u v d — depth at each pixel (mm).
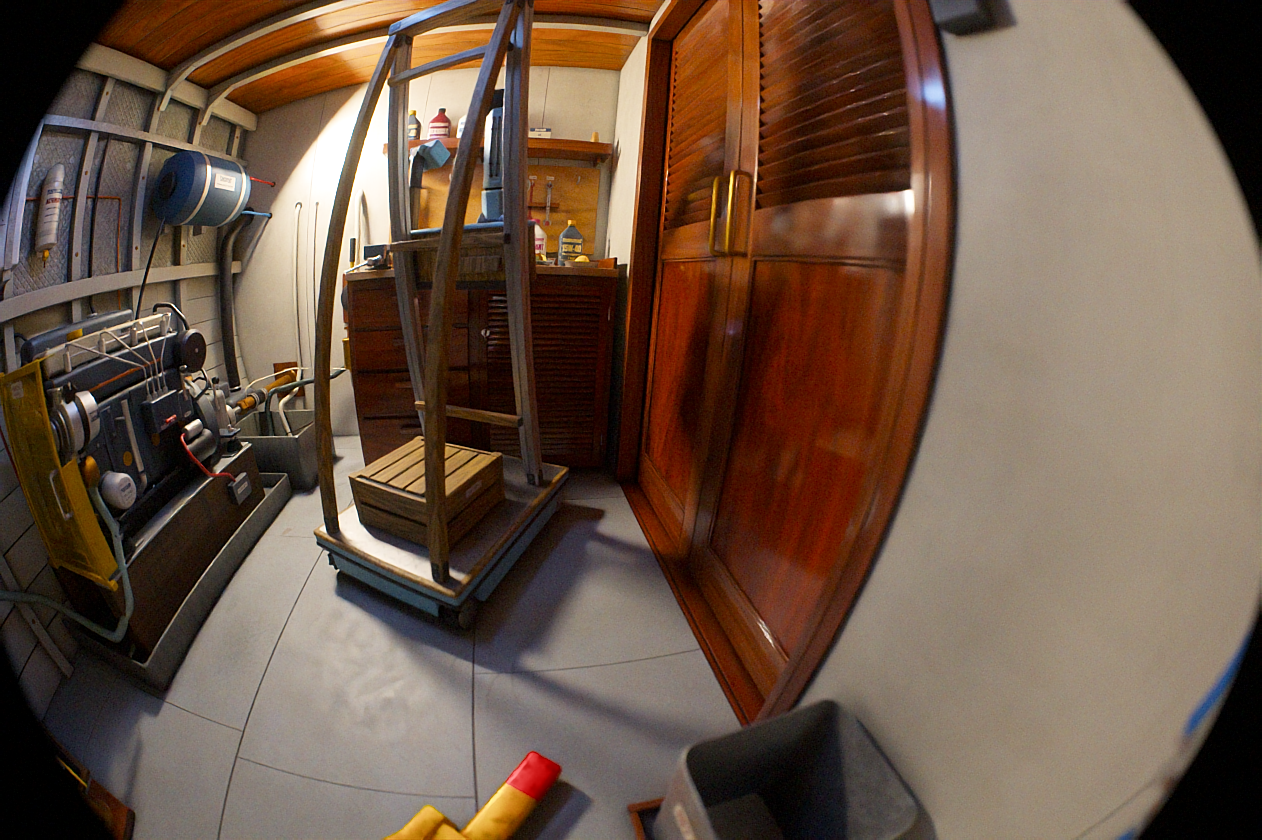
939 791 248
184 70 423
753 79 730
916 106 295
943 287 335
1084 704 130
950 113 261
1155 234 88
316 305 1735
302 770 440
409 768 545
